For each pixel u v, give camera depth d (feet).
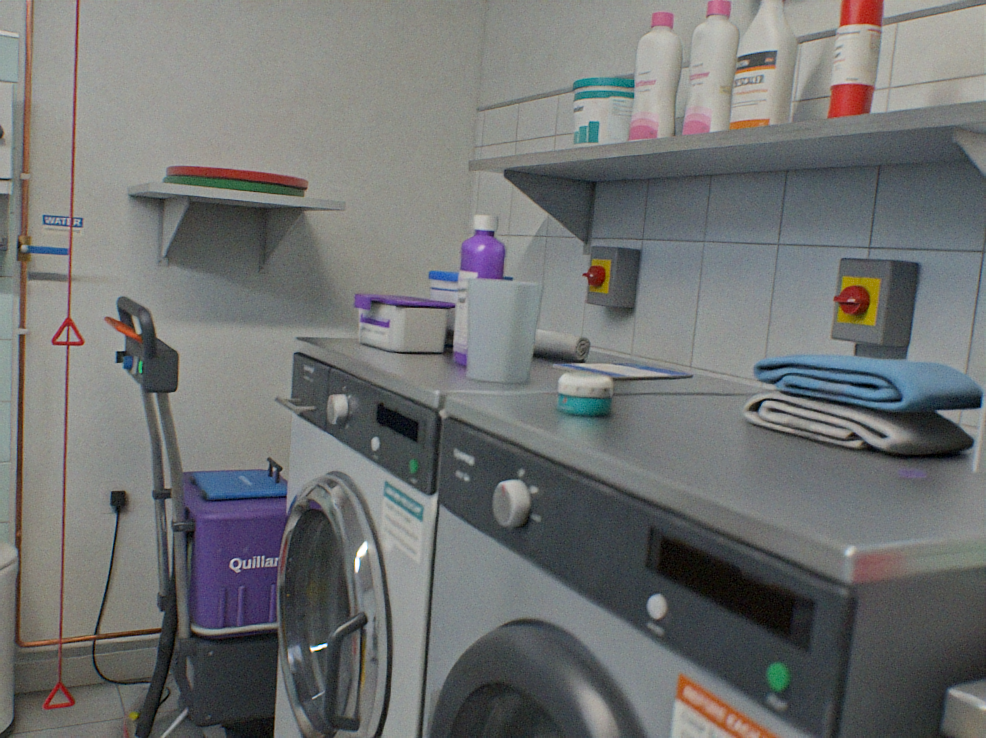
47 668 7.883
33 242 7.390
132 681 8.192
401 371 4.781
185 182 6.957
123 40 7.478
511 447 3.602
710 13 5.305
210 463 8.292
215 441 8.284
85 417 7.756
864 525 2.421
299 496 5.509
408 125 8.688
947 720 2.253
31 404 7.552
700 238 6.148
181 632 6.612
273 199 7.029
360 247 8.644
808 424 3.706
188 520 6.547
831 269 5.191
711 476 2.867
